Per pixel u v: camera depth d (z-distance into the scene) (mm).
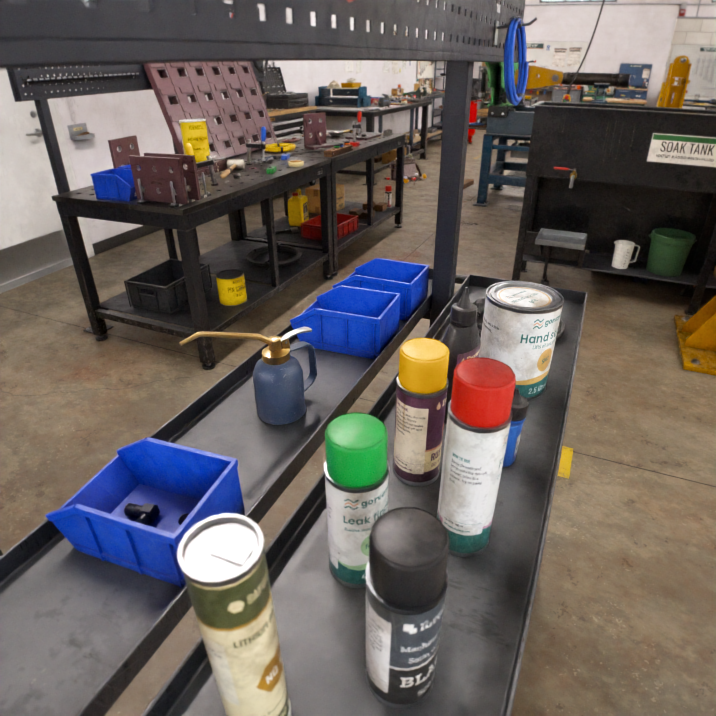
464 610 544
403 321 1148
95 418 2396
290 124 5898
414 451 677
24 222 3915
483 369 513
